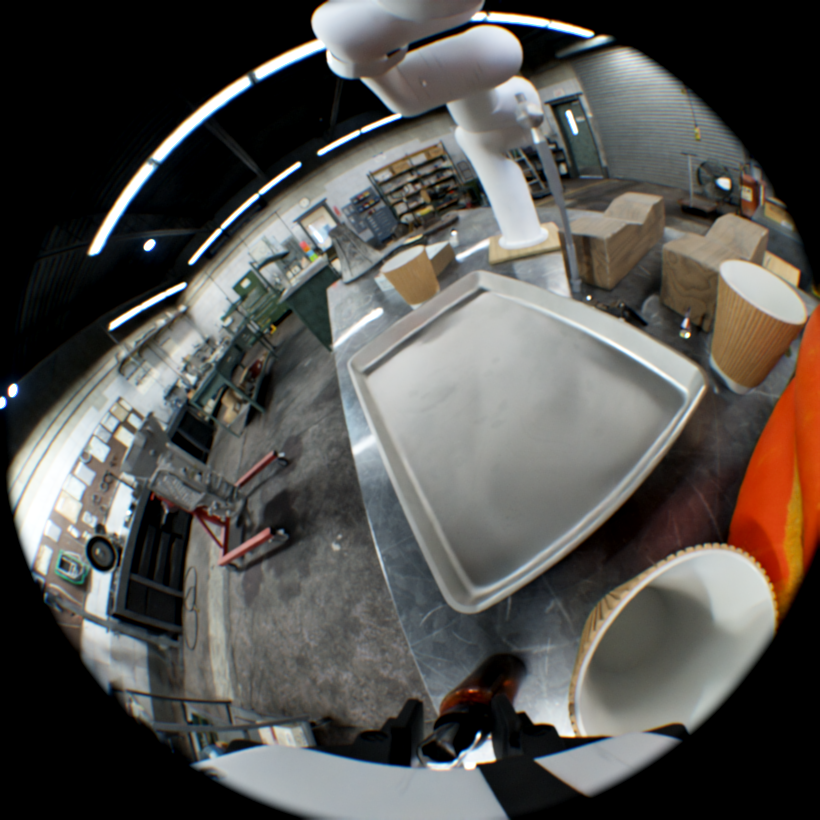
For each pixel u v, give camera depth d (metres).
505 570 0.176
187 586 1.743
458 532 0.216
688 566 0.060
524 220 0.426
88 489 1.423
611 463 0.180
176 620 1.484
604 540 0.150
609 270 0.265
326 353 2.976
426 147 4.745
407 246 0.949
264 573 1.382
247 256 5.451
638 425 0.182
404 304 0.570
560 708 0.081
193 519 2.524
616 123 1.718
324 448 1.854
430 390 0.347
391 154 4.954
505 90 0.165
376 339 0.447
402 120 4.235
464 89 0.121
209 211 3.850
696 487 0.122
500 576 0.175
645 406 0.186
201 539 2.107
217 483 1.416
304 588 1.183
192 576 1.798
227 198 4.028
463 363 0.347
